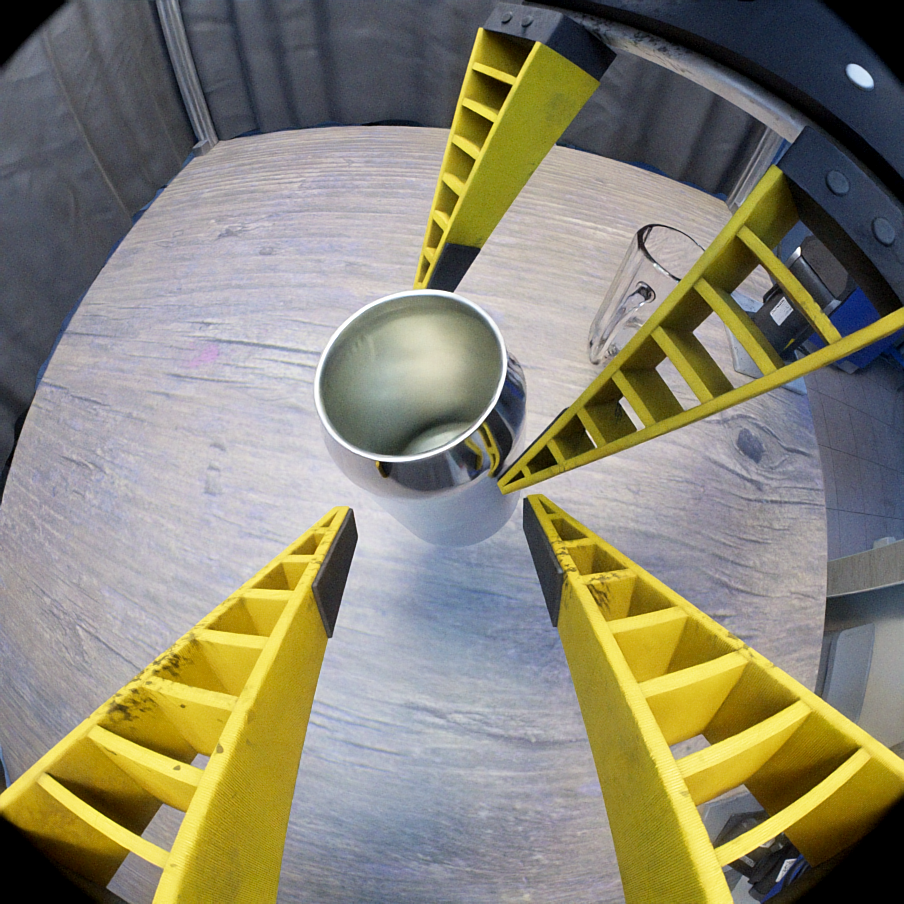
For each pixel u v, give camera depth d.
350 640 0.298
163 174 0.528
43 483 0.327
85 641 0.268
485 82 0.090
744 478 0.355
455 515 0.131
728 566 0.322
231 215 0.486
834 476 1.213
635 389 0.075
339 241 0.456
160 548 0.315
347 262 0.442
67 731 0.215
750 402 0.391
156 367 0.387
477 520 0.148
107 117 0.317
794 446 0.372
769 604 0.304
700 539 0.332
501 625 0.306
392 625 0.304
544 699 0.282
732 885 0.143
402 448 0.211
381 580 0.317
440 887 0.200
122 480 0.337
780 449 0.369
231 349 0.395
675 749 0.255
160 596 0.298
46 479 0.330
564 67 0.070
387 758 0.259
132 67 0.289
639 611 0.062
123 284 0.442
